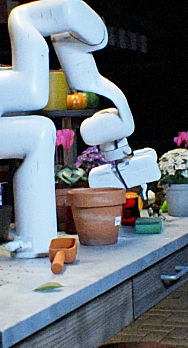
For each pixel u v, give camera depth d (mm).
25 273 1517
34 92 1713
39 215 1705
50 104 2443
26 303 1256
